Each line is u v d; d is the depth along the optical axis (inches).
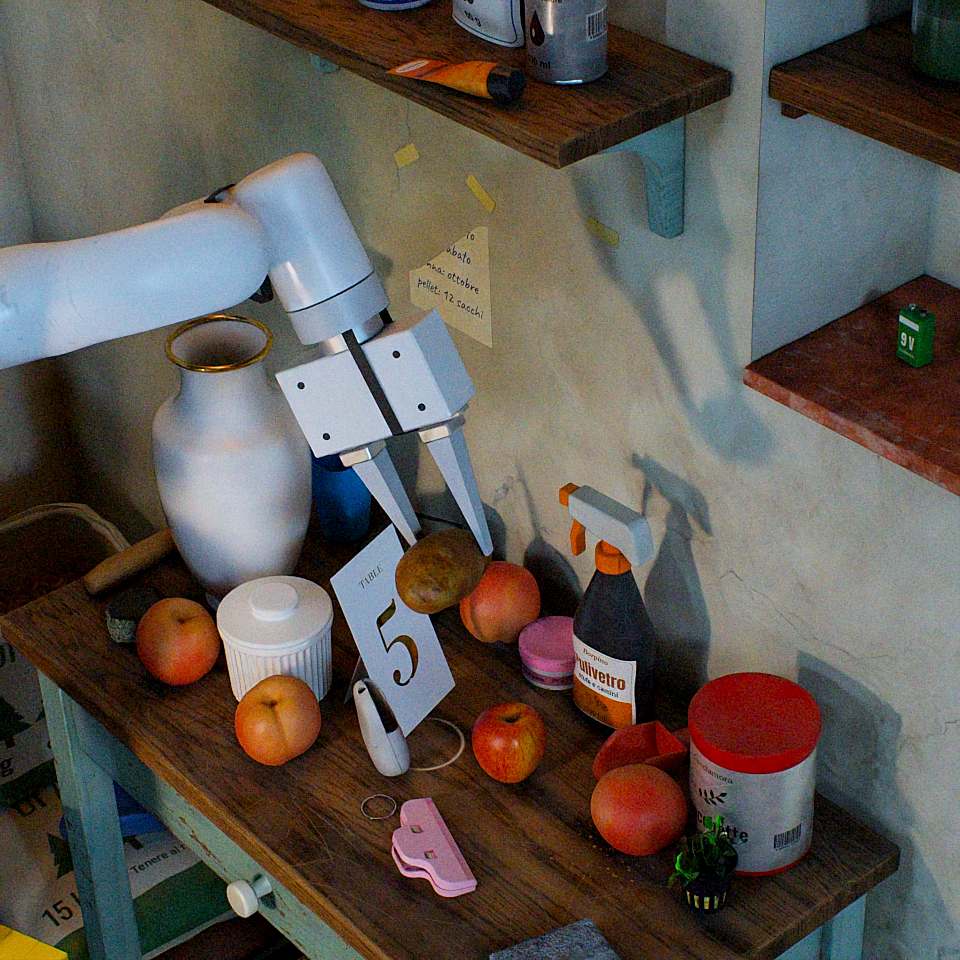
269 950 111.71
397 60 69.96
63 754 91.17
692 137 71.03
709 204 71.65
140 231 62.14
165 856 108.18
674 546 80.44
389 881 75.36
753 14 66.77
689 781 75.26
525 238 80.18
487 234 81.93
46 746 110.64
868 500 71.33
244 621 81.55
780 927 72.95
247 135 92.42
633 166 73.86
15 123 109.14
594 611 78.62
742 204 70.42
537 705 82.67
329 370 67.42
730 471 76.21
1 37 106.57
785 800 73.23
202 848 83.81
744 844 74.12
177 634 82.78
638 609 78.25
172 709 83.29
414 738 81.39
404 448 92.52
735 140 69.52
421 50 70.53
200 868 107.87
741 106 68.72
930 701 72.79
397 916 73.99
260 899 81.34
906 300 76.06
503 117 66.21
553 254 79.24
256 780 79.83
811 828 75.50
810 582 75.21
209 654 83.36
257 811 78.48
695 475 77.82
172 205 99.91
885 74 66.72
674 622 82.33
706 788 73.77
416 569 67.24
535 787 78.95
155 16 94.37
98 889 94.95
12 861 108.33
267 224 65.38
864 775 77.05
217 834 82.11
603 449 81.53
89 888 95.20
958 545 68.89
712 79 67.94
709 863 72.30
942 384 71.52
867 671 74.70
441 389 66.11
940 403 70.60
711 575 79.40
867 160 72.77
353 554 91.02
